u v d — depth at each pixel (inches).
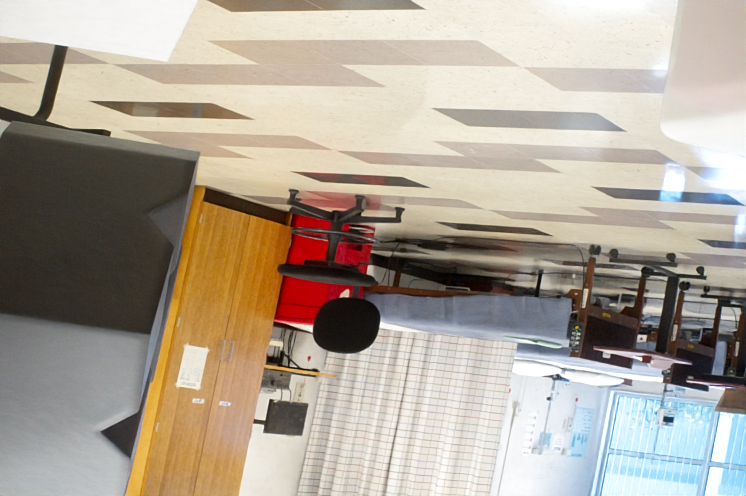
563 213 300.88
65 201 2.75
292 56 187.72
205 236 332.83
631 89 181.20
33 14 52.88
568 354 415.66
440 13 157.29
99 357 2.58
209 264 335.12
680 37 24.66
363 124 229.71
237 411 349.94
